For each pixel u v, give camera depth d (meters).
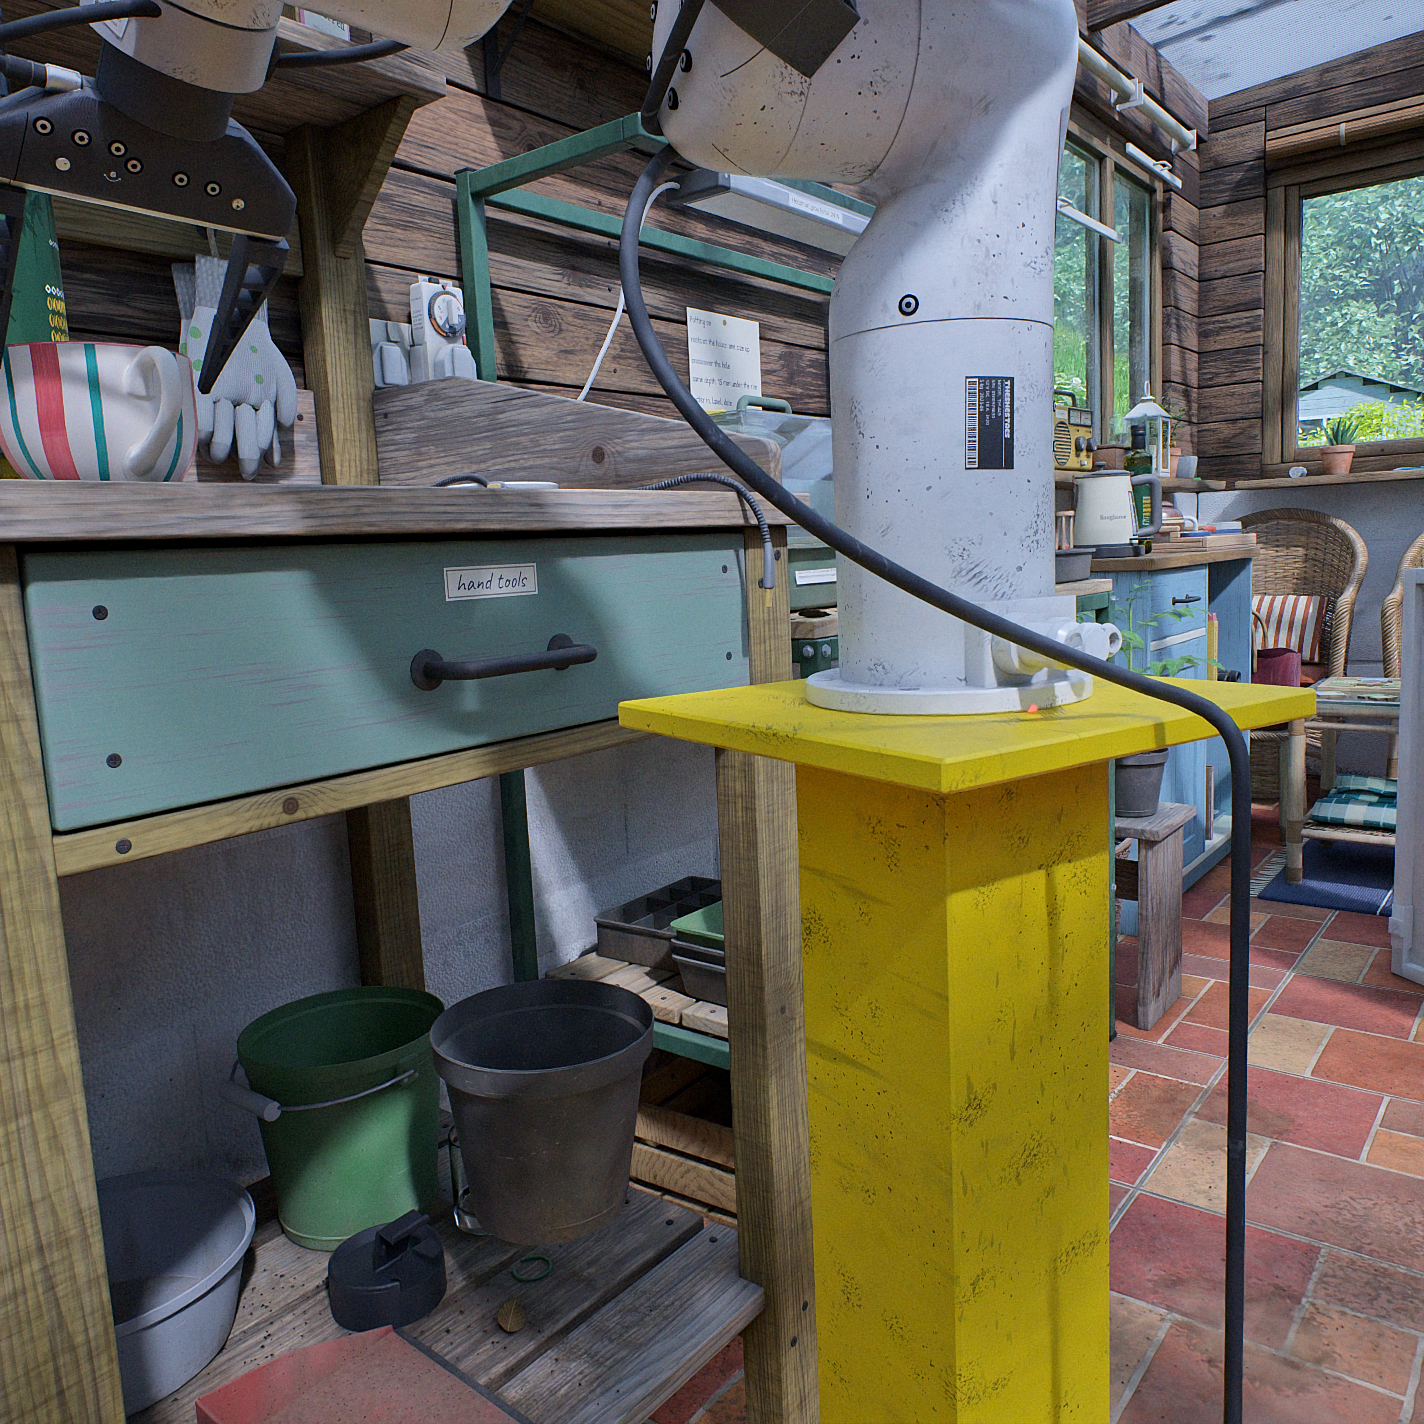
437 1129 1.176
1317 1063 1.827
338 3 0.432
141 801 0.555
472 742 0.714
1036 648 0.400
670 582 0.856
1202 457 3.971
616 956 1.583
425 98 1.154
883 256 0.457
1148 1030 1.975
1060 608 0.478
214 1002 1.241
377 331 1.346
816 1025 0.542
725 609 0.910
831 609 1.355
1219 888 2.733
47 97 0.498
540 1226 0.939
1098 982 0.514
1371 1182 1.493
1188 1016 2.026
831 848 0.517
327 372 1.244
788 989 1.006
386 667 0.662
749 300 1.928
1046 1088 0.500
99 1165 1.148
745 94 0.420
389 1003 1.248
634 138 1.237
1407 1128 1.621
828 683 0.498
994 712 0.454
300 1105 1.054
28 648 0.513
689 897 1.679
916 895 0.473
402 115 1.156
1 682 0.504
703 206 1.371
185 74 0.487
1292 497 3.810
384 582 0.658
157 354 0.579
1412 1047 1.867
